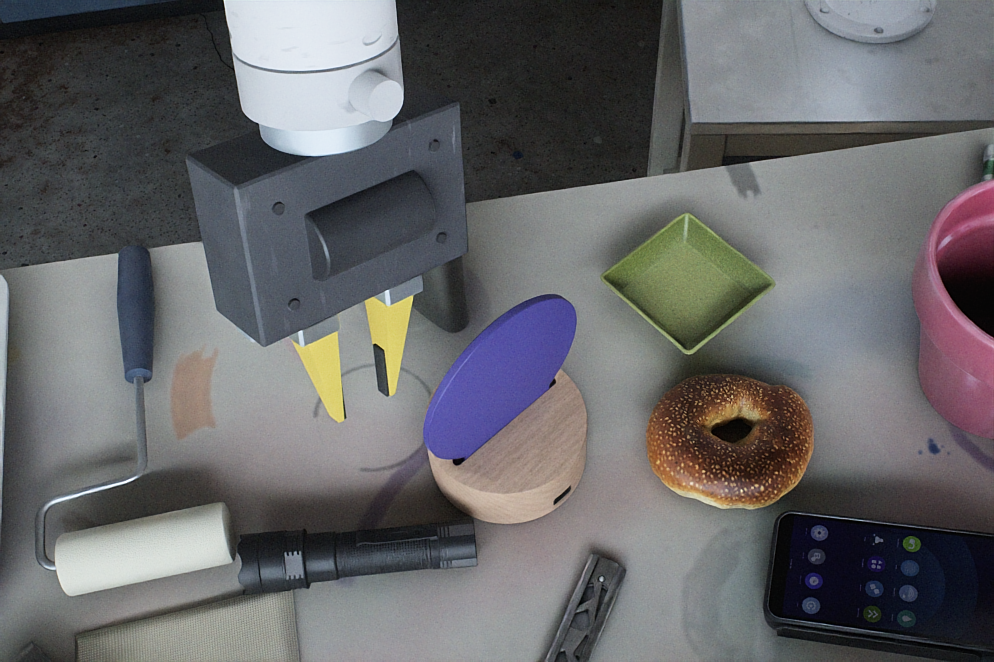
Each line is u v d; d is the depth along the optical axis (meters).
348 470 0.793
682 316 0.842
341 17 0.522
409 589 0.747
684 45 1.185
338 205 0.577
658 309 0.846
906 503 0.768
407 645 0.728
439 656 0.724
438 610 0.740
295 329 0.596
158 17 2.125
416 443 0.802
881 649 0.699
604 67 2.032
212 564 0.741
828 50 1.173
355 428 0.809
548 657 0.712
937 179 0.907
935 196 0.899
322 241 0.567
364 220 0.579
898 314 0.844
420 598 0.744
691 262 0.867
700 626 0.729
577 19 2.095
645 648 0.723
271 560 0.724
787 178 0.913
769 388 0.791
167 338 0.853
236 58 0.548
